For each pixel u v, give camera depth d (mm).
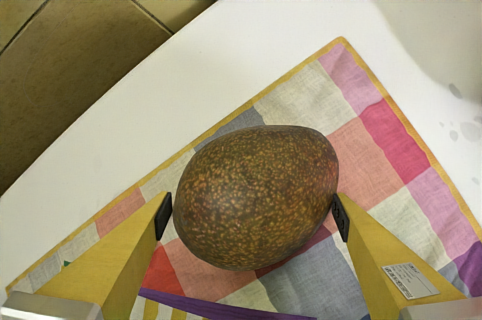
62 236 319
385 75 236
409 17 236
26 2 282
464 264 192
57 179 335
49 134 436
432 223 205
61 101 403
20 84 351
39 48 330
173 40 313
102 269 128
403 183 217
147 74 316
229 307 241
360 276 151
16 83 347
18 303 99
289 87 260
